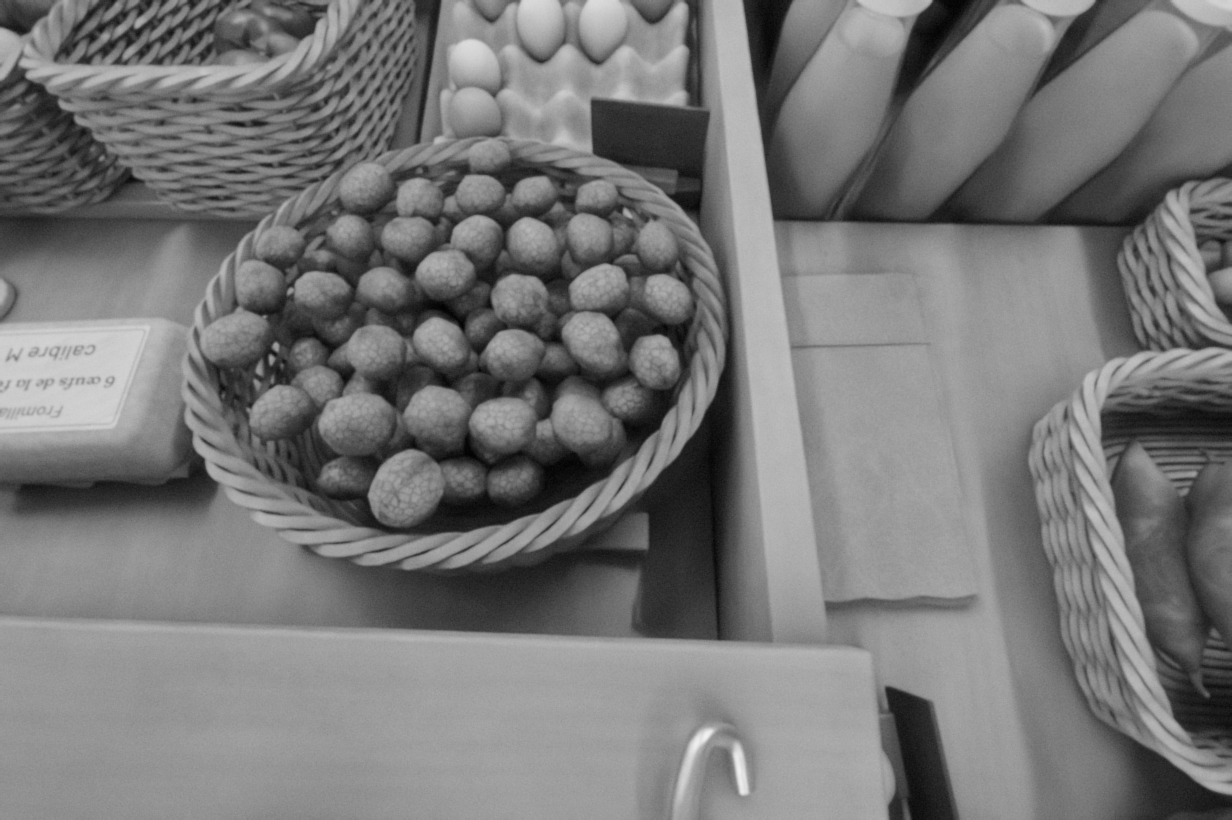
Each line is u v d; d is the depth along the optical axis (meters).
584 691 0.221
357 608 0.384
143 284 0.500
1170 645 0.368
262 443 0.372
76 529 0.409
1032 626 0.419
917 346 0.468
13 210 0.498
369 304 0.383
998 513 0.443
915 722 0.363
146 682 0.225
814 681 0.220
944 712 0.404
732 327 0.358
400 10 0.535
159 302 0.492
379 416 0.301
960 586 0.413
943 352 0.483
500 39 0.541
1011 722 0.402
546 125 0.511
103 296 0.495
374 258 0.401
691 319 0.405
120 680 0.225
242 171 0.448
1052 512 0.419
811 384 0.461
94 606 0.387
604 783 0.212
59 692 0.224
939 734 0.340
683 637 0.374
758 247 0.351
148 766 0.216
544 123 0.512
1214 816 0.351
